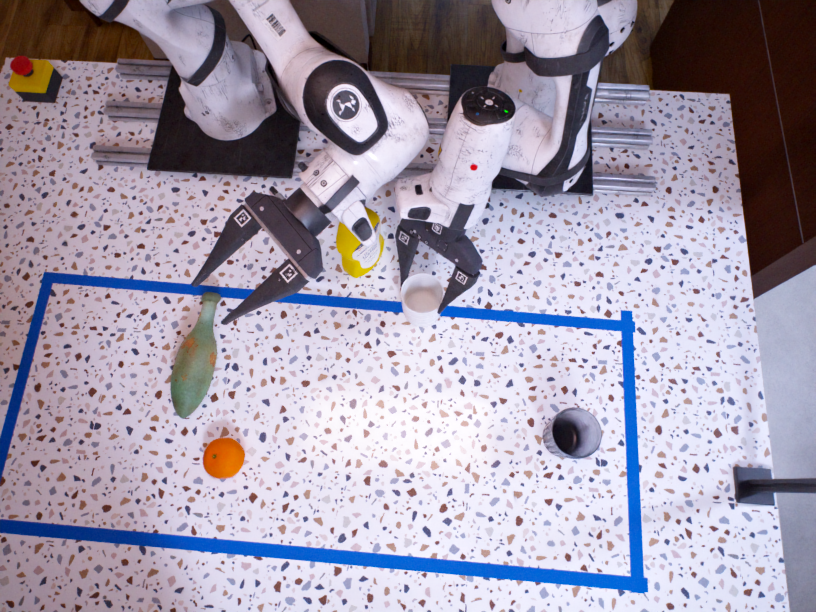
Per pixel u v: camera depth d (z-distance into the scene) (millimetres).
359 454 978
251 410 1003
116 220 1120
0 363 1034
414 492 958
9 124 1191
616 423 988
